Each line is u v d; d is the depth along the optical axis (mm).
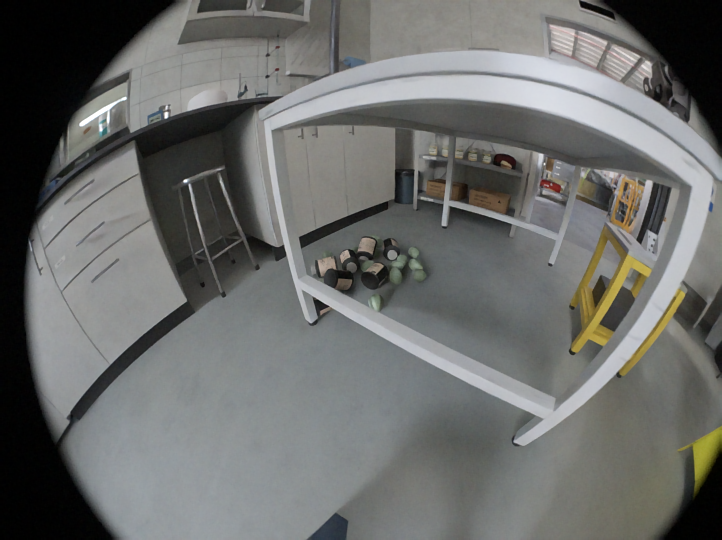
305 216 1183
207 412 505
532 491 350
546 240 1553
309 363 696
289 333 795
